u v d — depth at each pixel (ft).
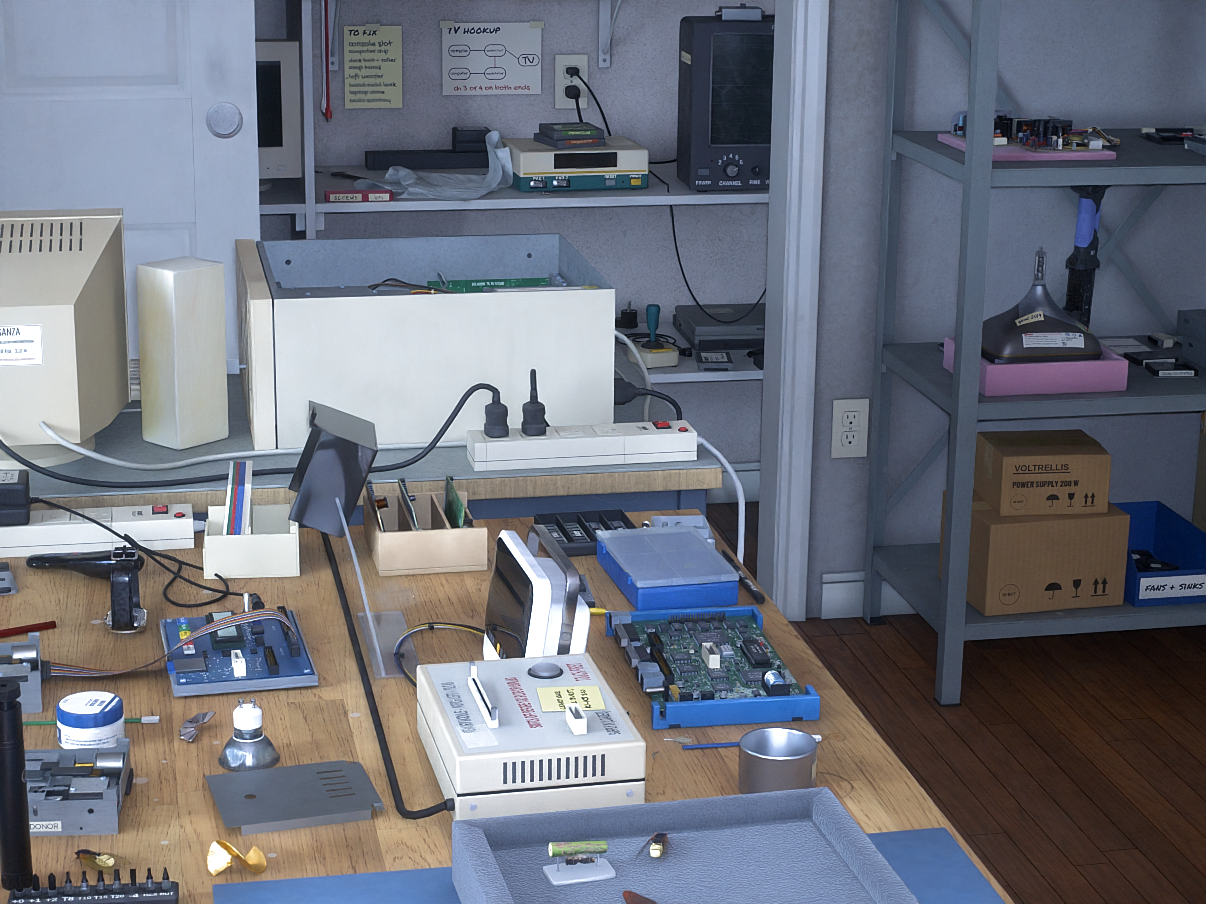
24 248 8.369
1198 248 14.458
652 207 16.280
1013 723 12.971
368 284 9.751
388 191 14.483
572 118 15.987
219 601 7.428
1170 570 13.650
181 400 8.598
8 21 12.726
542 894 5.233
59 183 13.010
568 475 8.450
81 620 7.238
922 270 14.122
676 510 8.444
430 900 5.422
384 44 15.568
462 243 9.785
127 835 5.749
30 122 12.884
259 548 7.630
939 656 13.187
